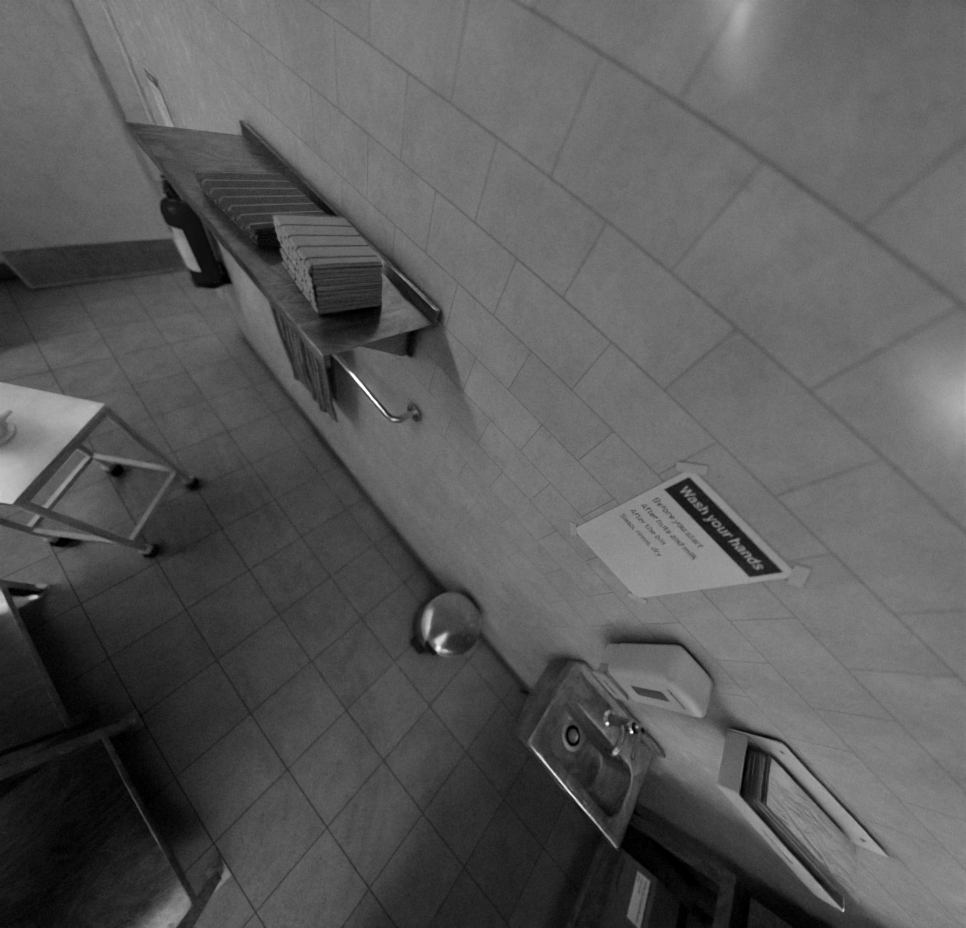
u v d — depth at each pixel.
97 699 1.096
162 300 2.056
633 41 0.245
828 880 0.488
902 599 0.312
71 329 1.735
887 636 0.339
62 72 1.337
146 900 0.821
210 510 1.550
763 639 0.461
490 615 1.386
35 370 1.560
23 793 0.834
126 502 1.433
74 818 0.846
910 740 0.377
